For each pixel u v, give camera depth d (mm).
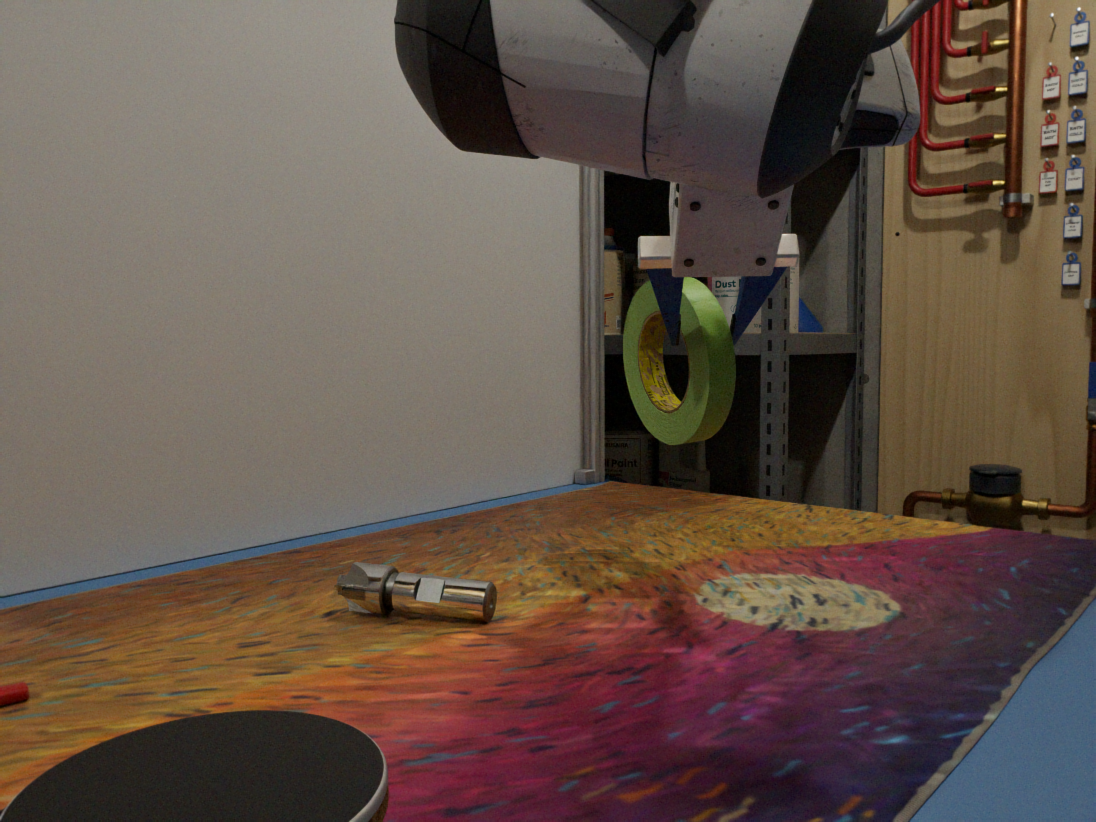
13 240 626
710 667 483
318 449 827
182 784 244
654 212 2222
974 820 329
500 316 1005
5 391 626
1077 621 561
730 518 890
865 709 427
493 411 1003
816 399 1973
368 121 855
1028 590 628
